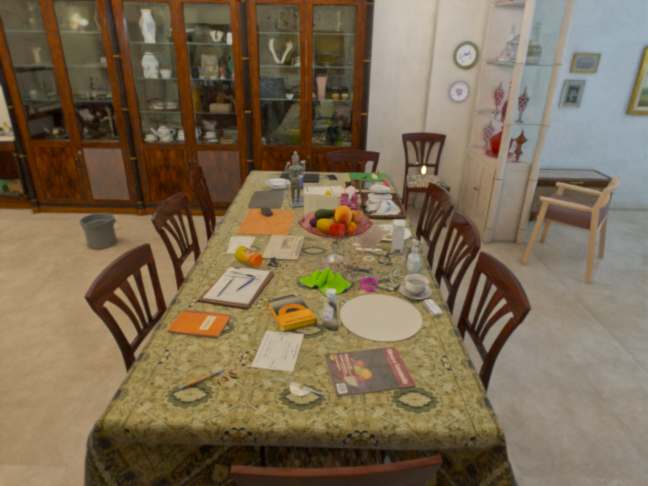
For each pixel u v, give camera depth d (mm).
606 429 2257
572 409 2378
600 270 3870
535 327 3067
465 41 4482
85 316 3095
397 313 1838
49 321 3034
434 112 4797
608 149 5057
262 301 1912
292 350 1609
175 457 1470
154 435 1290
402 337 1688
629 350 2851
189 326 1712
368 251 2391
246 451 1631
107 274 1838
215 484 1601
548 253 4171
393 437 1282
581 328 3065
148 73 4453
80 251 4038
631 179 5197
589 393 2490
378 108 4903
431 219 3003
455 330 1734
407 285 1943
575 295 3472
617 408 2390
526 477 1998
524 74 4740
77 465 2015
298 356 1581
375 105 4891
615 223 4915
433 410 1358
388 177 3708
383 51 4665
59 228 4518
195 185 3180
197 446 1517
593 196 4792
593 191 3930
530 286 3590
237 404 1367
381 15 4526
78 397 2396
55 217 4793
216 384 1445
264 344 1638
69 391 2436
